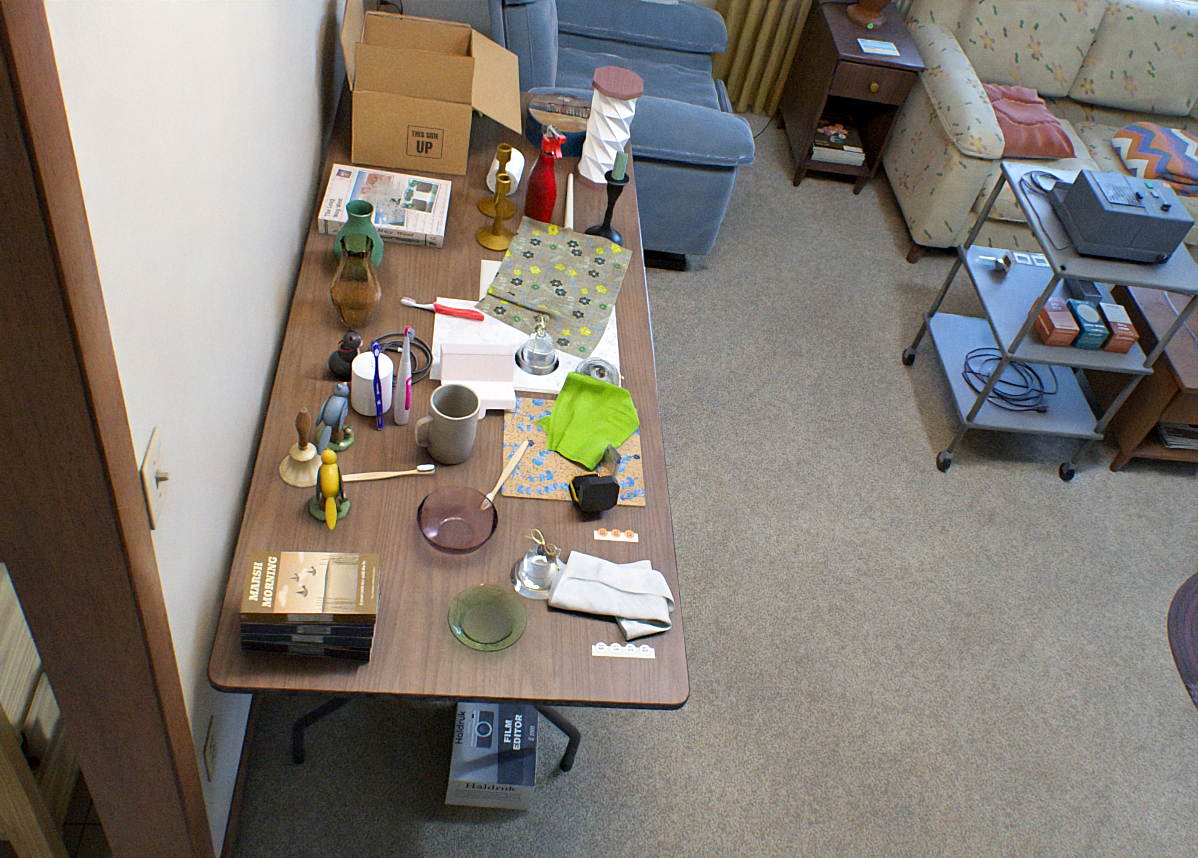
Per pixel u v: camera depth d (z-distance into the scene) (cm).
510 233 250.7
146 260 117.6
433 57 238.6
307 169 242.7
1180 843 260.5
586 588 185.2
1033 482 337.6
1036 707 279.7
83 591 122.6
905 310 386.2
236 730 213.8
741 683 267.3
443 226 242.6
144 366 120.7
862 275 395.3
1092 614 305.0
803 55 423.9
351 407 206.0
